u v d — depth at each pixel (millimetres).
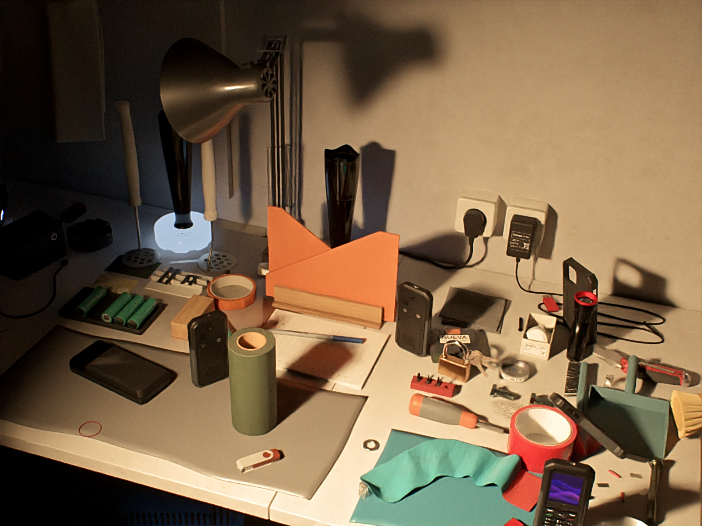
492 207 1641
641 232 1622
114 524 2114
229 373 1314
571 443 1289
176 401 1407
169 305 1627
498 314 1626
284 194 1726
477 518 1225
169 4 1664
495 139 1621
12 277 1676
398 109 1650
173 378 1453
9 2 1721
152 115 1798
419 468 1290
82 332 1552
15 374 1450
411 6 1548
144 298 1643
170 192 1765
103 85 1777
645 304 1674
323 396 1427
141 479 1289
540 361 1521
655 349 1559
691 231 1592
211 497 1261
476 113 1607
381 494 1251
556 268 1712
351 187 1579
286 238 1591
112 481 2054
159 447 1321
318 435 1352
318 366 1483
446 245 1762
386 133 1682
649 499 1248
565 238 1675
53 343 1521
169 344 1531
